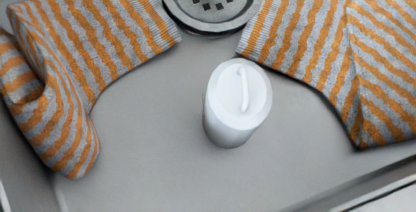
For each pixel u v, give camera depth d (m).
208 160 0.529
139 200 0.514
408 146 0.549
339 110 0.541
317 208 0.425
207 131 0.525
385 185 0.369
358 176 0.537
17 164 0.408
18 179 0.393
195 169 0.526
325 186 0.532
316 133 0.544
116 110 0.533
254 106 0.464
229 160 0.530
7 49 0.478
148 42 0.537
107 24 0.540
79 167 0.487
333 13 0.563
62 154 0.470
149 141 0.528
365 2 0.564
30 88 0.469
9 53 0.476
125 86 0.539
